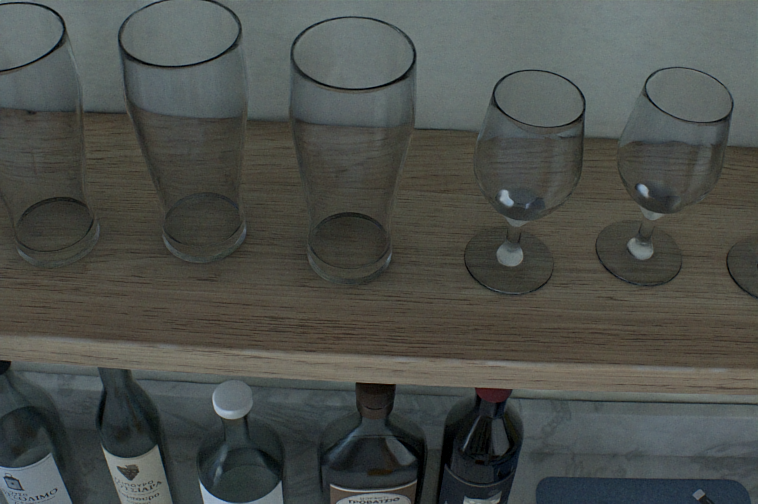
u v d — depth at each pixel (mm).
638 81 705
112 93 720
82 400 969
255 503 862
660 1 657
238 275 614
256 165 693
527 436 998
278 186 678
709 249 655
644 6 660
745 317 610
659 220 674
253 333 580
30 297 589
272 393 967
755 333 601
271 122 730
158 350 571
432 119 733
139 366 583
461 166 705
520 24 673
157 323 581
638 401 987
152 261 618
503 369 578
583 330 596
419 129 734
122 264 615
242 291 604
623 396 981
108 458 845
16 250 618
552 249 647
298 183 681
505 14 667
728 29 672
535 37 680
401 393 981
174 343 571
